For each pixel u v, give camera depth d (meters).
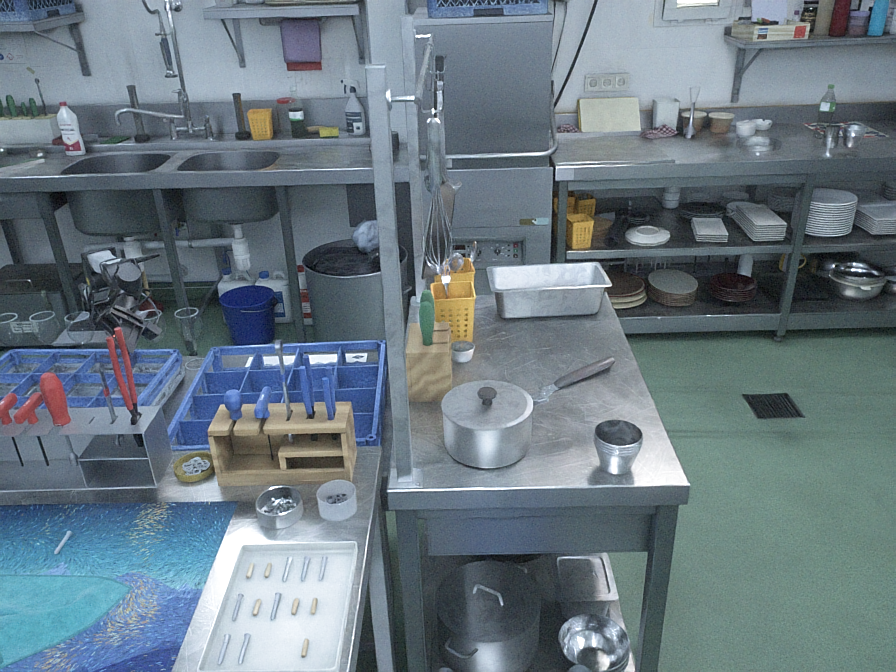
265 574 1.269
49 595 1.255
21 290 3.832
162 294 4.515
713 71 3.926
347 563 1.297
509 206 3.494
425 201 3.485
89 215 3.616
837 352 3.718
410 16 1.869
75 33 3.848
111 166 3.899
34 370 2.126
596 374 1.833
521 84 3.255
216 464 1.473
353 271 3.449
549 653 1.971
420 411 1.713
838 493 2.798
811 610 2.325
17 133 3.958
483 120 3.325
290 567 1.293
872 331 3.898
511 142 3.368
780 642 2.225
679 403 3.359
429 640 2.019
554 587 2.035
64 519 1.425
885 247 3.600
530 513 1.521
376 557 1.677
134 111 3.736
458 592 1.957
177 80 3.961
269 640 1.159
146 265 4.434
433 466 1.532
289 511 1.376
